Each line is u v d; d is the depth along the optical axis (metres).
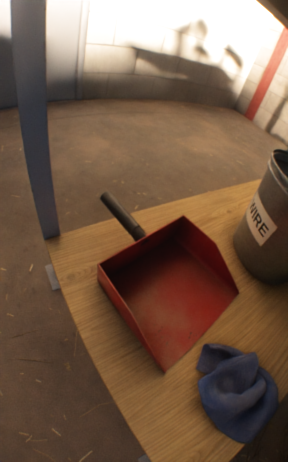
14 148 0.961
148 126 1.416
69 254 0.418
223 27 1.521
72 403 0.393
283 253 0.382
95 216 0.782
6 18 0.799
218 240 0.535
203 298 0.418
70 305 0.354
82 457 0.314
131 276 0.417
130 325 0.331
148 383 0.296
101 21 1.114
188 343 0.352
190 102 2.200
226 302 0.422
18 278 0.562
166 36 1.424
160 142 1.280
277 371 0.336
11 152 0.934
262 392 0.272
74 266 0.405
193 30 1.457
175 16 1.289
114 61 1.437
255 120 2.393
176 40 1.491
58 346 0.476
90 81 1.487
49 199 0.357
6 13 0.774
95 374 0.453
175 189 0.991
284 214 0.346
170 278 0.433
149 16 1.218
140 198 0.897
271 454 0.356
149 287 0.410
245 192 0.723
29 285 0.559
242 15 1.455
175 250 0.482
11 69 1.077
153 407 0.270
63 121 1.245
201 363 0.326
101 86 1.575
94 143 1.117
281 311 0.433
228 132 1.781
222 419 0.252
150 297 0.397
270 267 0.429
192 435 0.246
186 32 1.453
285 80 1.821
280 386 0.315
